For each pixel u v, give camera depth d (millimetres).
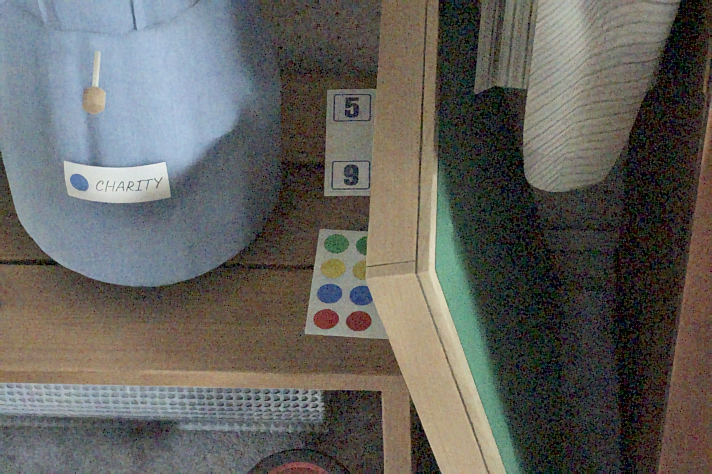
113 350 2284
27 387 2777
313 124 2494
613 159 1930
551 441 2559
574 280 2837
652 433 2218
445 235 2031
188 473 2681
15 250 2380
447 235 2042
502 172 2442
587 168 1929
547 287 2696
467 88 2270
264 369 2261
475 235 2202
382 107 2088
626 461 2554
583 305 2839
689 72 1899
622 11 1783
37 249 2380
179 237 2238
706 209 1836
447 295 2002
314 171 2445
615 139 1903
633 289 2508
